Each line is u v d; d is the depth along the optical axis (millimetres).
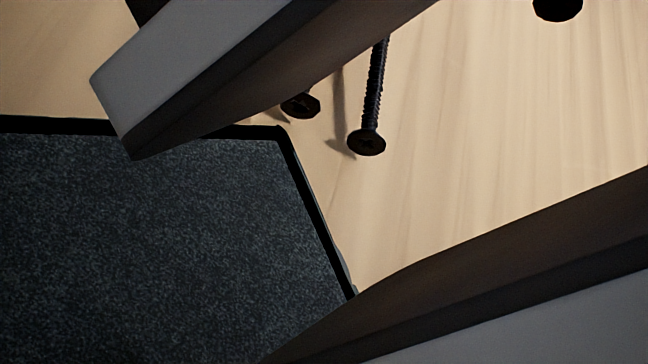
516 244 64
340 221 132
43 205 97
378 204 139
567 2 112
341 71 153
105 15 128
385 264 132
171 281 101
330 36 63
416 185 147
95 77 69
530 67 194
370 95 144
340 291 116
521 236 66
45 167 100
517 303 51
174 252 104
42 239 95
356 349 61
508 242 66
